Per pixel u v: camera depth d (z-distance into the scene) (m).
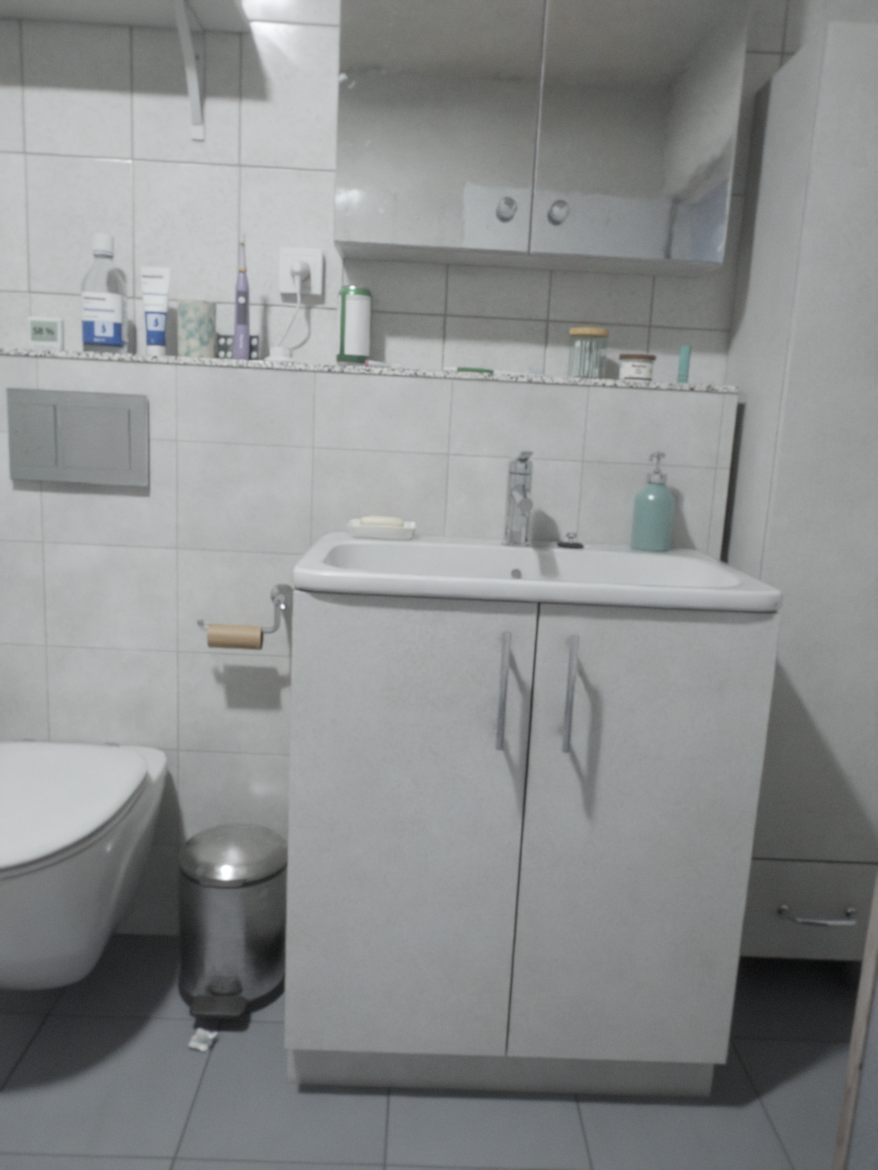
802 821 1.640
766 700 1.287
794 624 1.570
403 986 1.364
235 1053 1.512
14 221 1.728
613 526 1.693
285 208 1.731
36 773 1.472
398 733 1.288
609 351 1.790
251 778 1.777
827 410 1.501
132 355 1.618
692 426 1.661
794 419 1.503
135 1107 1.385
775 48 1.690
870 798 1.633
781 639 1.574
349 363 1.695
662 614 1.260
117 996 1.641
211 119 1.699
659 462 1.609
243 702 1.747
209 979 1.591
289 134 1.706
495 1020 1.377
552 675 1.275
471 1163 1.313
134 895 1.692
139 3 1.567
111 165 1.712
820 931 1.682
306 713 1.280
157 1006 1.620
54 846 1.260
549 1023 1.379
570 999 1.372
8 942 1.294
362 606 1.252
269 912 1.605
